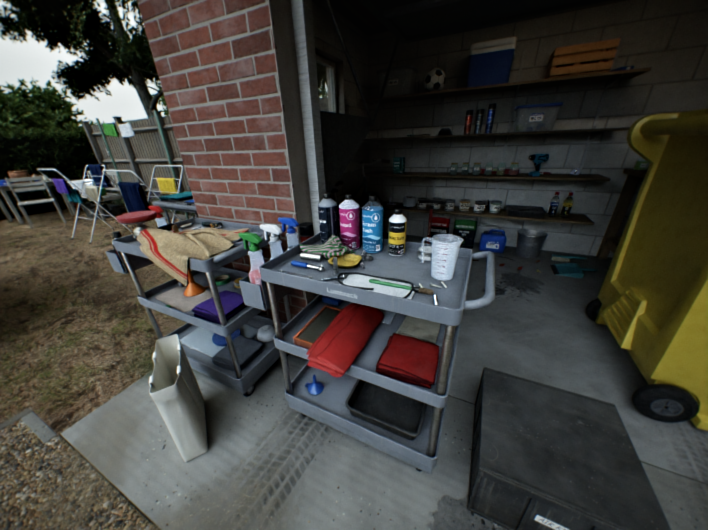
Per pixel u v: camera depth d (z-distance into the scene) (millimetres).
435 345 992
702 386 1120
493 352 1650
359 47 2863
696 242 1084
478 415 1107
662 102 2248
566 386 1410
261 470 1099
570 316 1946
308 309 1277
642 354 1268
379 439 1015
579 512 737
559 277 2478
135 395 1458
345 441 1193
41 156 5837
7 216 5305
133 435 1253
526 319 1933
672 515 924
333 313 1198
